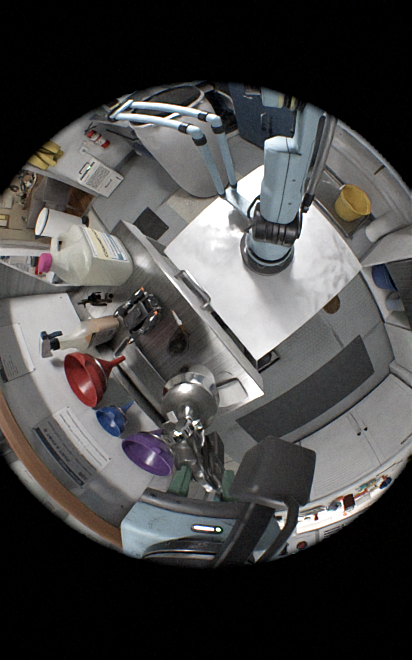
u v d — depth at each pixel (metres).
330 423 1.233
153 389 0.550
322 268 0.420
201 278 0.527
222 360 0.466
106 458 0.299
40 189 1.048
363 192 0.648
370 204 0.653
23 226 1.199
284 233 0.239
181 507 0.066
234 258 0.489
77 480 0.194
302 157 0.096
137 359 0.543
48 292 0.439
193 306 0.466
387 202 0.522
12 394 0.189
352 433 0.918
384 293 0.885
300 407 1.358
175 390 0.241
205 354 0.476
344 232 0.955
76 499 0.105
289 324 0.481
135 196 1.409
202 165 0.769
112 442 0.349
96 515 0.104
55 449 0.208
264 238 0.266
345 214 0.857
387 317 0.906
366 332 1.074
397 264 0.493
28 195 1.104
